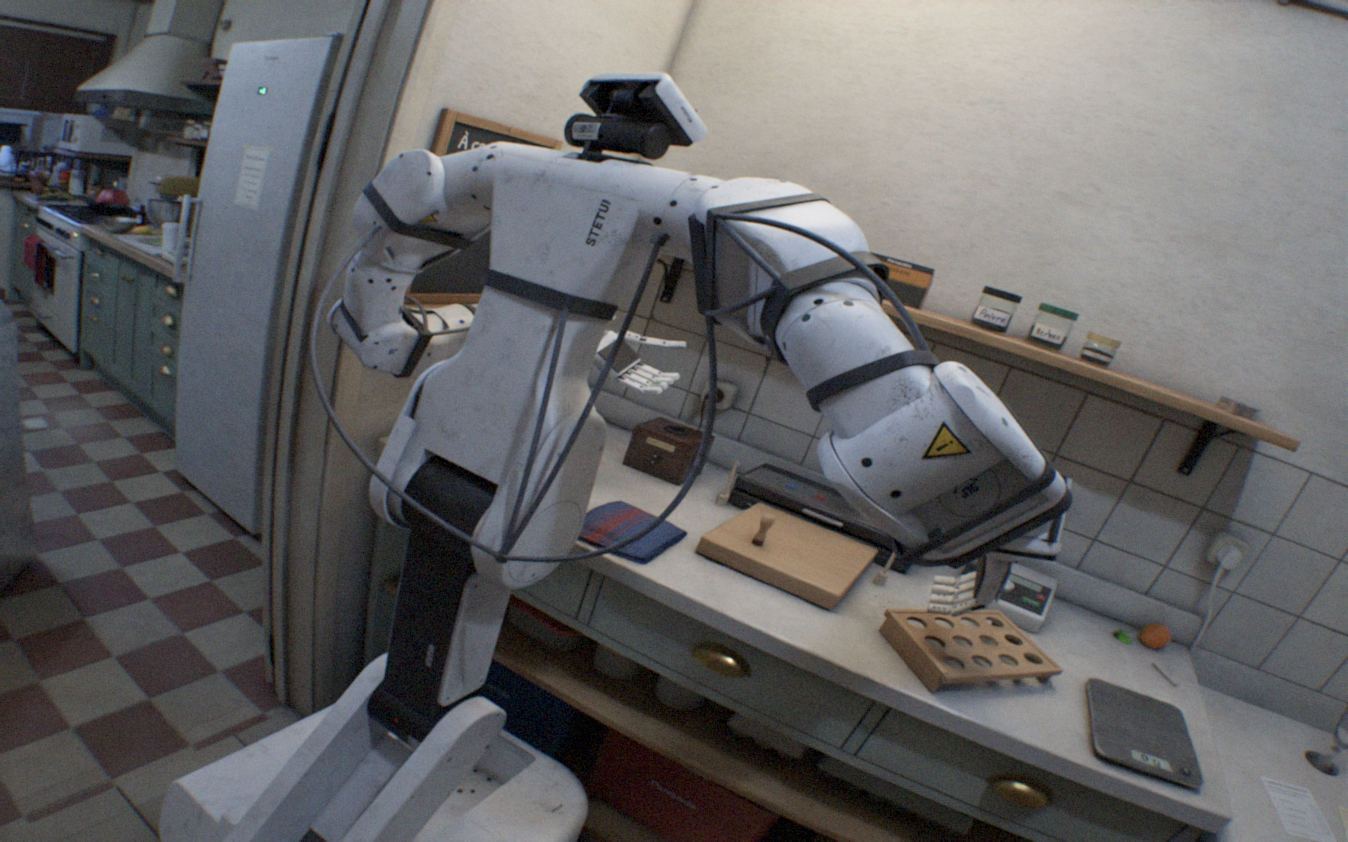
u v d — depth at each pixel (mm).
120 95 2563
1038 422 1234
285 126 1647
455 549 782
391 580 1407
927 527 515
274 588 1376
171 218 2750
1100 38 1028
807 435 1463
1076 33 1046
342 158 1022
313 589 1291
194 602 1721
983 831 1027
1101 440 1182
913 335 497
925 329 1305
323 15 2477
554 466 681
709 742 1157
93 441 2376
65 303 2912
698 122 710
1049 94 1100
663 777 1246
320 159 1045
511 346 728
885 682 859
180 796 843
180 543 1960
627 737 1272
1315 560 1011
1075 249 1143
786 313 522
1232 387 1051
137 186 3450
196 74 2874
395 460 786
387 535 1347
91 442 2362
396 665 878
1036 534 631
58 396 2637
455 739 852
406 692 879
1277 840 661
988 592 811
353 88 971
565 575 1123
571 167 692
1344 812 722
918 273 1179
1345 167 876
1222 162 982
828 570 1078
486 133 1120
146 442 2506
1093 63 1047
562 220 692
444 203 780
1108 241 1112
